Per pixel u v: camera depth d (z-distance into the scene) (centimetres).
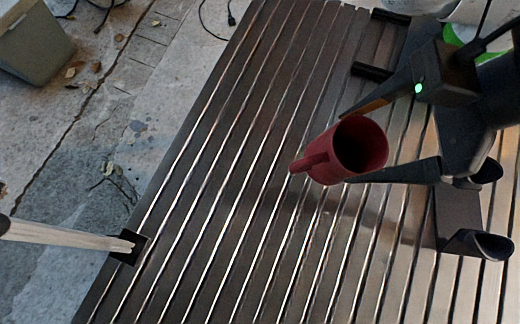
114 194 146.4
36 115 163.3
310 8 77.8
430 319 51.7
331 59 71.7
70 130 159.5
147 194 60.7
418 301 52.7
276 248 56.4
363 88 68.6
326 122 65.7
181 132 65.6
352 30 74.7
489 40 18.8
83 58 176.5
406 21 73.1
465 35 56.4
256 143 64.3
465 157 24.4
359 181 33.8
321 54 73.8
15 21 136.5
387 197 60.0
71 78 171.6
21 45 147.5
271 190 60.5
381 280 54.0
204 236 57.5
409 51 68.8
